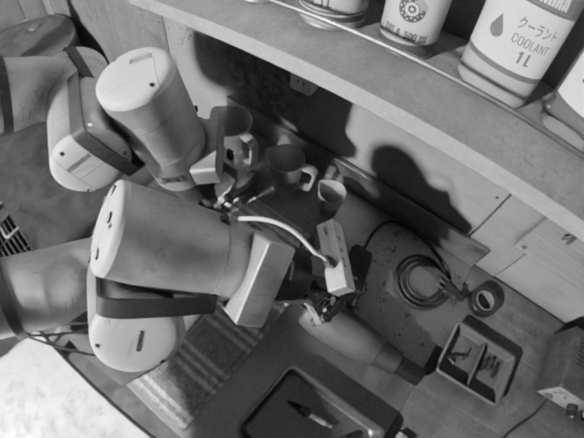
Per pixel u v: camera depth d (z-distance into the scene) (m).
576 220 0.243
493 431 0.461
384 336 0.574
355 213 0.724
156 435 1.089
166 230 0.299
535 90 0.341
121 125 0.365
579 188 0.258
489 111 0.311
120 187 0.298
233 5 0.410
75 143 0.337
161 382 0.511
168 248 0.298
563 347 0.488
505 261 0.594
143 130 0.370
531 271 0.565
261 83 0.729
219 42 0.721
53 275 0.356
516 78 0.284
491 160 0.273
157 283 0.306
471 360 0.540
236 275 0.340
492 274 0.641
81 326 0.523
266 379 0.529
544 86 0.348
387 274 0.645
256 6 0.409
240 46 0.384
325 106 0.655
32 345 0.673
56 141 0.338
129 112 0.343
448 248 0.666
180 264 0.306
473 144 0.282
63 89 0.379
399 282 0.635
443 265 0.656
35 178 0.801
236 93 0.811
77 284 0.379
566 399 0.437
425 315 0.596
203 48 0.771
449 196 0.596
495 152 0.278
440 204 0.625
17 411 0.575
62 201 0.764
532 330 0.567
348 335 0.514
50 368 0.648
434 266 0.641
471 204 0.572
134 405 1.150
